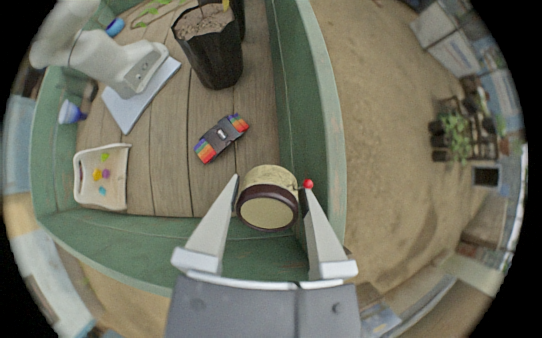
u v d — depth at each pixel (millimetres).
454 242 1198
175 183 366
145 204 362
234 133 341
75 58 97
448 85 1095
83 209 324
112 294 899
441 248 1144
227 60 253
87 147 339
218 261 78
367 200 1010
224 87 360
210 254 79
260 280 147
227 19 174
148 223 311
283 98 276
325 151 125
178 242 234
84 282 753
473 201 1248
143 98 340
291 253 202
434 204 1082
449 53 746
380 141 1005
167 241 233
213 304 52
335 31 966
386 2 1002
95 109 338
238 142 372
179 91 359
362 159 998
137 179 359
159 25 343
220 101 367
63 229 142
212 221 99
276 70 316
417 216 1059
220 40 192
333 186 123
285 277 150
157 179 362
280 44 249
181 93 360
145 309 930
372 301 762
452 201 1130
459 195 1154
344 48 973
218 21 172
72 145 308
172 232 275
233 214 376
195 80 362
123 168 335
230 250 218
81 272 805
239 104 370
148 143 360
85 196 215
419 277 986
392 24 1008
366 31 987
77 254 107
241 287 61
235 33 203
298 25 133
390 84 1004
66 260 618
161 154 362
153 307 938
